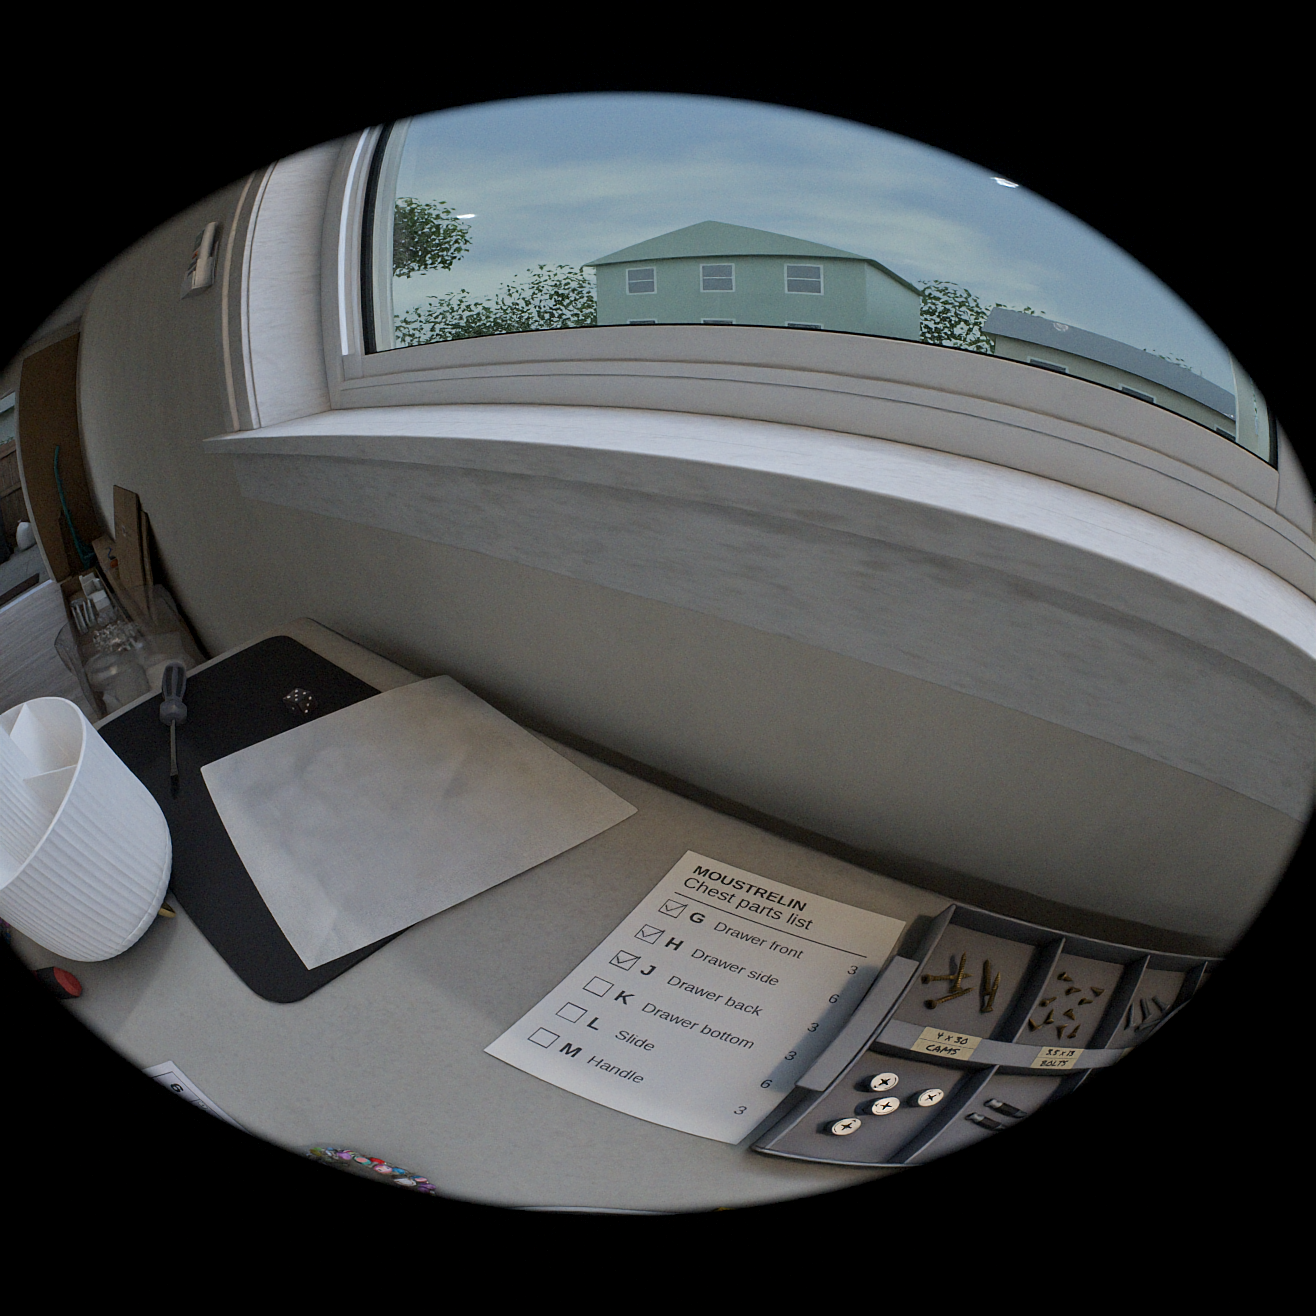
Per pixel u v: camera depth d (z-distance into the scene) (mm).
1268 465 128
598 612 377
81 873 179
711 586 291
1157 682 172
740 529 261
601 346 350
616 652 390
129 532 1400
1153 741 184
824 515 203
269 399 500
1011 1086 138
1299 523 125
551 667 445
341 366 520
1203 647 150
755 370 300
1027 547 162
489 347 401
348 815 352
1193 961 150
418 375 457
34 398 1637
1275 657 105
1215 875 180
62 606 2332
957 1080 159
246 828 333
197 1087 126
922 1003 217
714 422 310
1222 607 119
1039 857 274
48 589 2628
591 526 313
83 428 2069
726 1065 200
